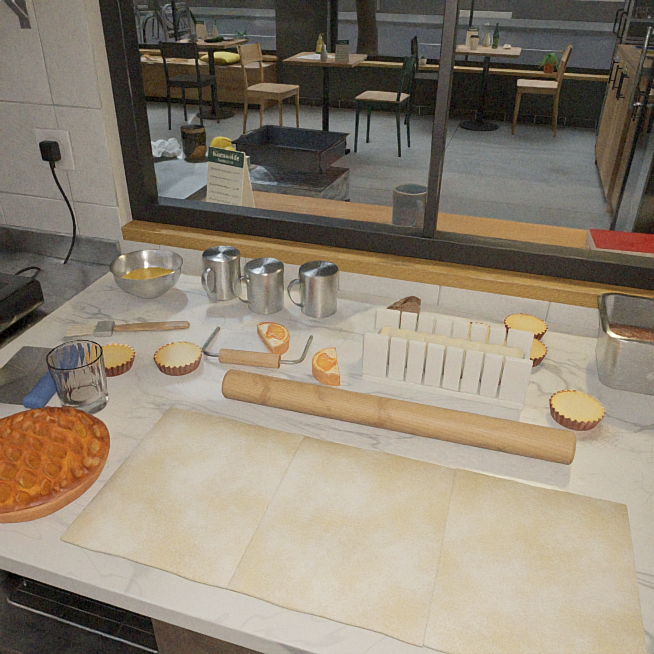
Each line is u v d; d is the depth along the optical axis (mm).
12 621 1028
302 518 733
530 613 629
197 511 740
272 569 671
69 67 1191
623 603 639
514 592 650
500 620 622
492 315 1170
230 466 806
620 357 937
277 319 1148
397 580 661
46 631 1014
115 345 1030
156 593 652
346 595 645
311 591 649
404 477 793
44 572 680
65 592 1058
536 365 1024
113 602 666
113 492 764
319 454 828
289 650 609
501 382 913
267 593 646
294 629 619
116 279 1169
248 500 756
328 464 812
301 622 625
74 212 1363
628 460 834
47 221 1397
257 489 772
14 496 722
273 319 1147
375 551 693
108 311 1166
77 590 677
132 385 967
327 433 875
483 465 823
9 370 977
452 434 837
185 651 753
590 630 613
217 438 853
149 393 950
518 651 594
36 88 1236
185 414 897
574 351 1066
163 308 1178
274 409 920
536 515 741
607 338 945
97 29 1167
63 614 1041
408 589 652
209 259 1165
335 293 1146
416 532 717
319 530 718
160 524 722
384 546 699
